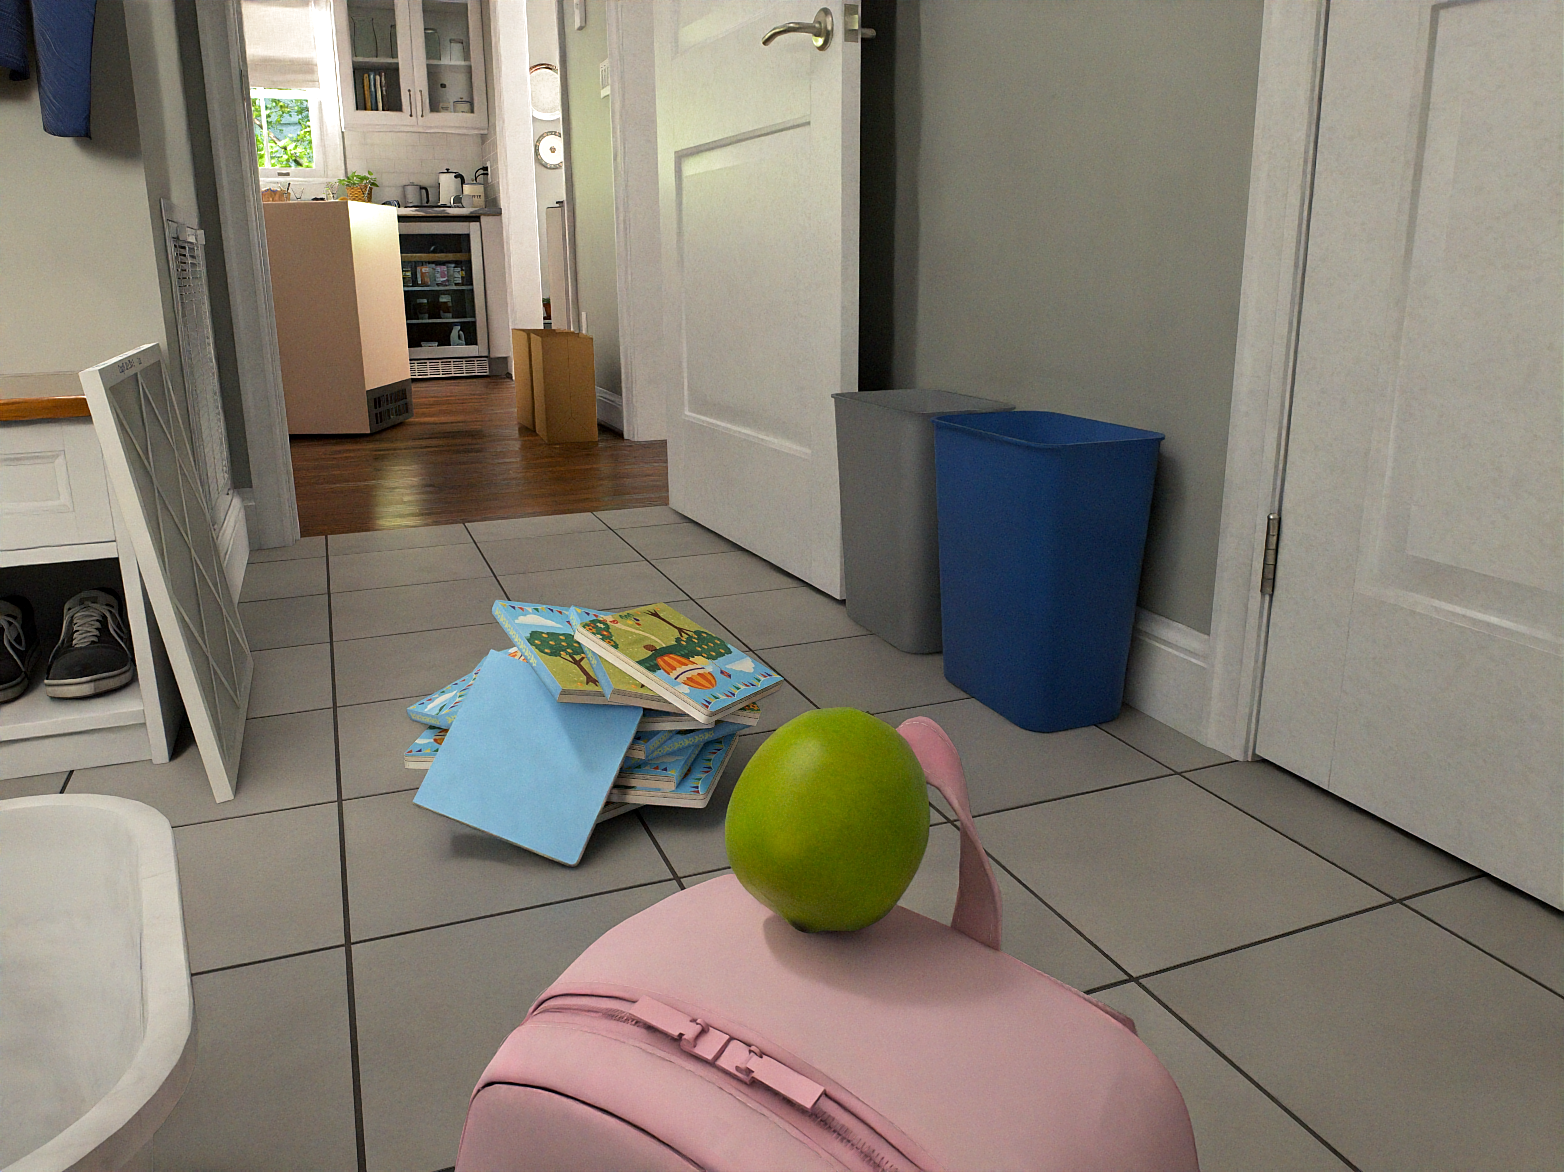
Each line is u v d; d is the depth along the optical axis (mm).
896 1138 301
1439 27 1056
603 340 4292
